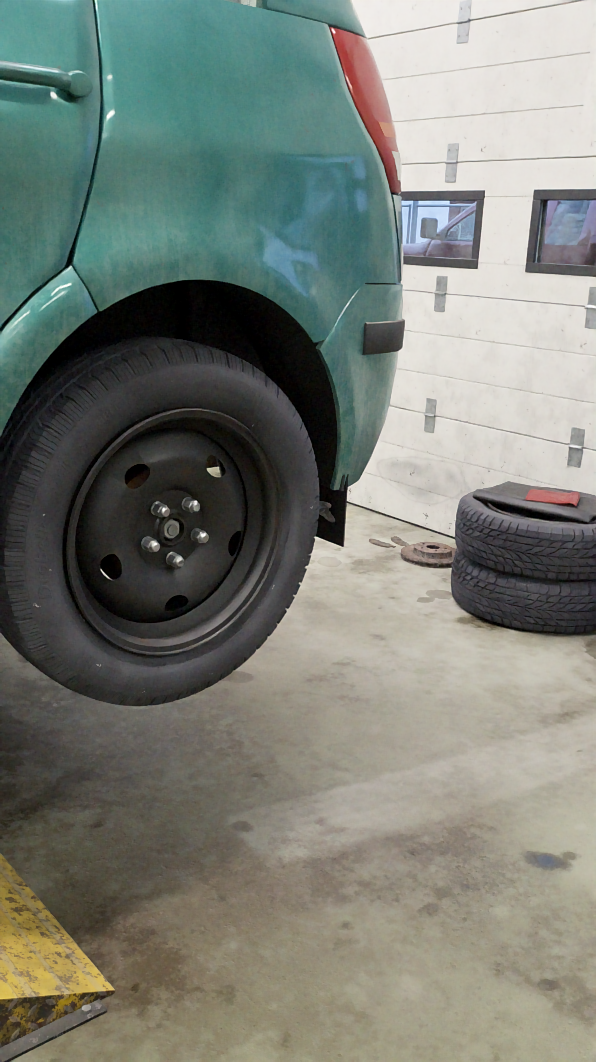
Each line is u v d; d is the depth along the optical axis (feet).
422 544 12.994
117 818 6.879
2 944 5.311
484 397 13.012
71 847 6.532
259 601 5.676
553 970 5.611
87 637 4.983
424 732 8.295
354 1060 4.931
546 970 5.609
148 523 5.200
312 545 5.826
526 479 12.677
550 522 10.455
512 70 11.923
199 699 8.703
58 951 5.455
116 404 4.720
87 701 8.572
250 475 5.564
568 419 12.041
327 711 8.588
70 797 7.108
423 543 13.050
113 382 4.705
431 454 13.918
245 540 5.691
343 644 10.038
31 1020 4.971
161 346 4.915
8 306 4.187
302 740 8.070
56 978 5.179
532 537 10.256
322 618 10.707
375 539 13.602
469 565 10.924
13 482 4.603
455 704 8.830
